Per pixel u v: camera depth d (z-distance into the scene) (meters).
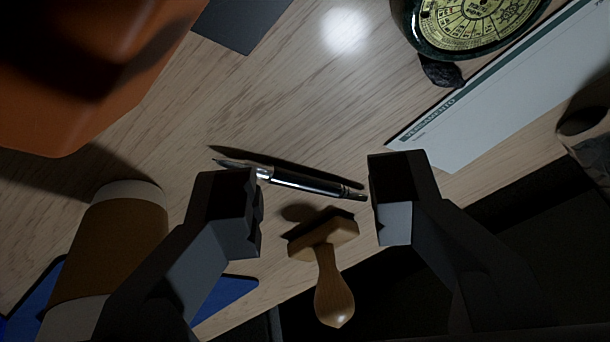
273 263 0.382
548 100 0.261
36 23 0.077
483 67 0.229
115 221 0.222
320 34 0.193
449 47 0.192
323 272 0.311
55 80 0.087
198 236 0.087
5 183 0.234
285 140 0.248
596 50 0.233
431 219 0.082
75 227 0.280
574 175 2.066
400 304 2.482
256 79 0.207
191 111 0.216
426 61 0.212
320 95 0.224
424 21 0.178
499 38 0.192
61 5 0.075
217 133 0.233
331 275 0.307
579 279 1.906
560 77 0.246
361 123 0.248
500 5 0.177
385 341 0.060
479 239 0.077
